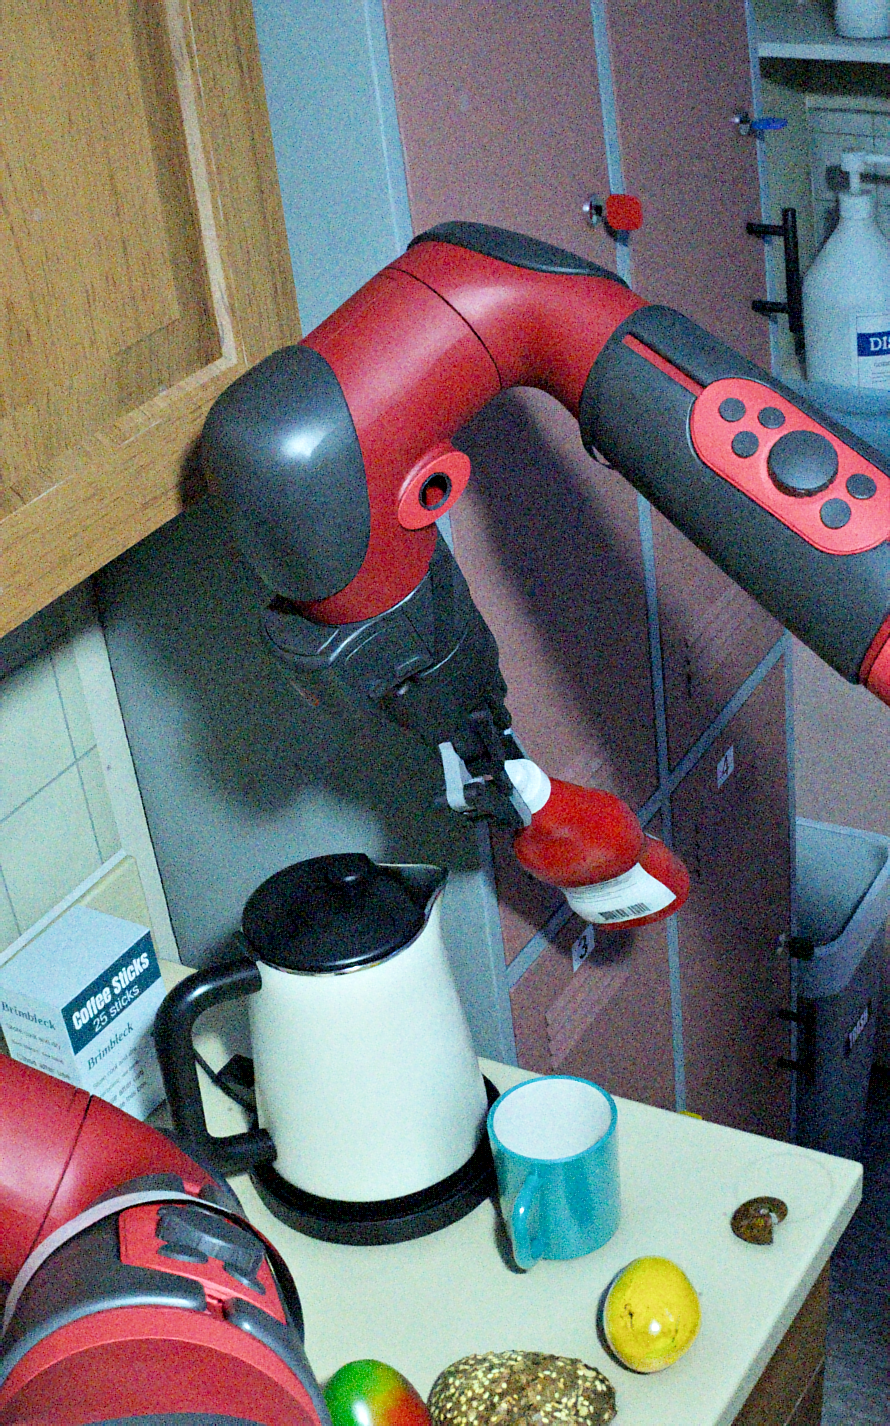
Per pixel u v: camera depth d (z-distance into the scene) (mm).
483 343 881
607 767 1464
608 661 1434
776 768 1809
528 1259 1128
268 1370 426
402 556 911
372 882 1184
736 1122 1915
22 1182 665
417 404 872
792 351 2532
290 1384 432
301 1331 560
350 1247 1210
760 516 818
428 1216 1201
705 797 1659
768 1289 1130
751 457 819
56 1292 472
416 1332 1138
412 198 1090
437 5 1072
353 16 1019
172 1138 698
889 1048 2421
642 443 849
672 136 1376
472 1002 1392
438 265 881
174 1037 1141
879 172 2426
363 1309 1160
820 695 2204
